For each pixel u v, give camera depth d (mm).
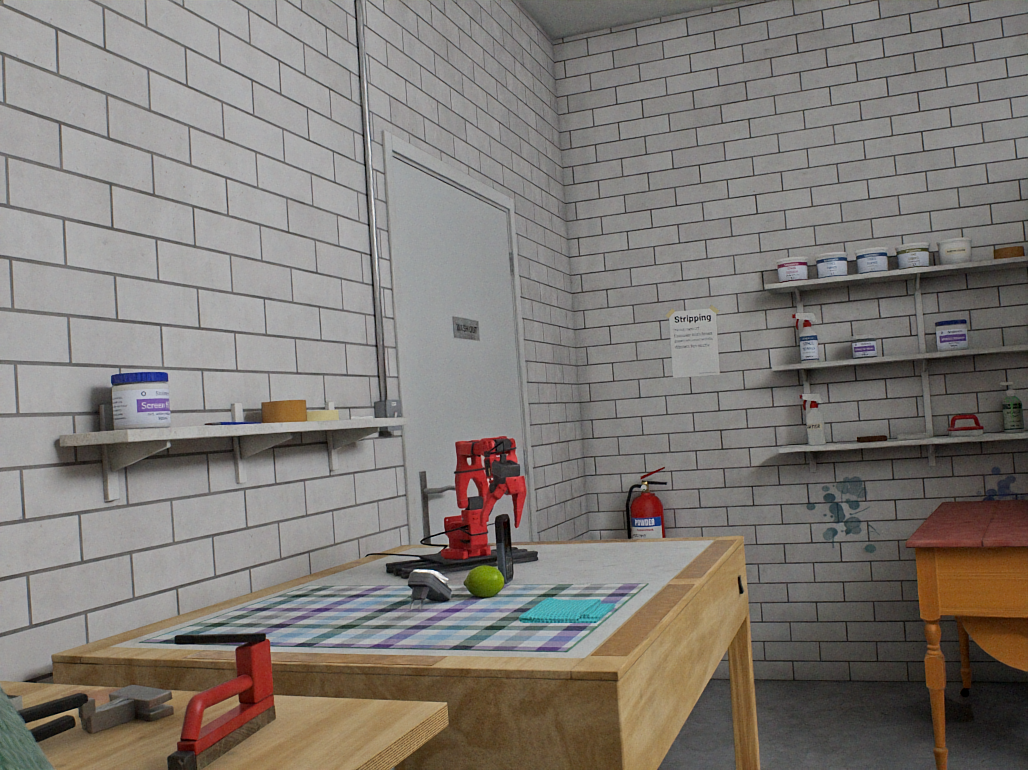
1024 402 3861
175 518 1867
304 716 1129
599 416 4477
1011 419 3743
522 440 3744
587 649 1282
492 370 3507
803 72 4172
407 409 2816
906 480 4015
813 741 3391
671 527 4356
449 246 3231
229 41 2151
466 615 1568
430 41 3211
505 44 3925
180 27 1992
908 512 4011
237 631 1562
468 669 1227
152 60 1903
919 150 4007
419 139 3069
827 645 4118
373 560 2323
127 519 1745
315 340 2398
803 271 4019
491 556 2073
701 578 1752
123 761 1003
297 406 2066
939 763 2898
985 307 3915
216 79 2097
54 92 1656
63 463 1616
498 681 1213
